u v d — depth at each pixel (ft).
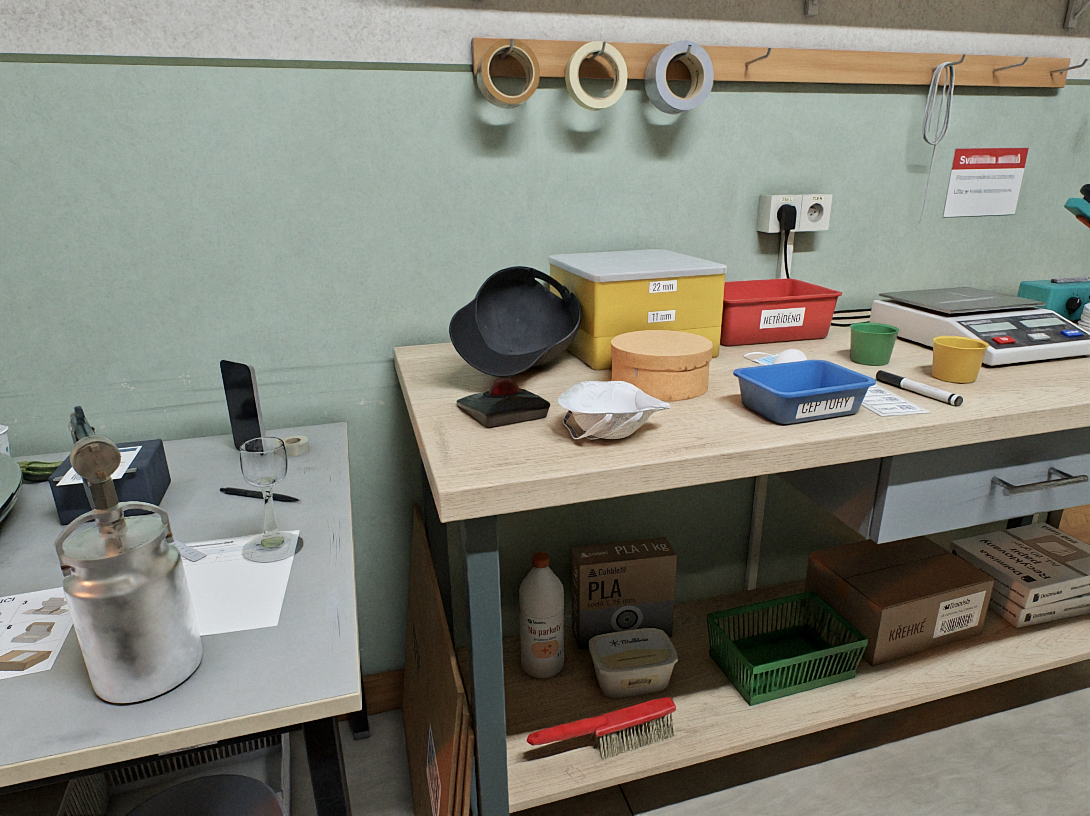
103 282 3.804
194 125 3.683
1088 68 5.163
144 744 2.010
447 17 3.854
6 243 3.620
